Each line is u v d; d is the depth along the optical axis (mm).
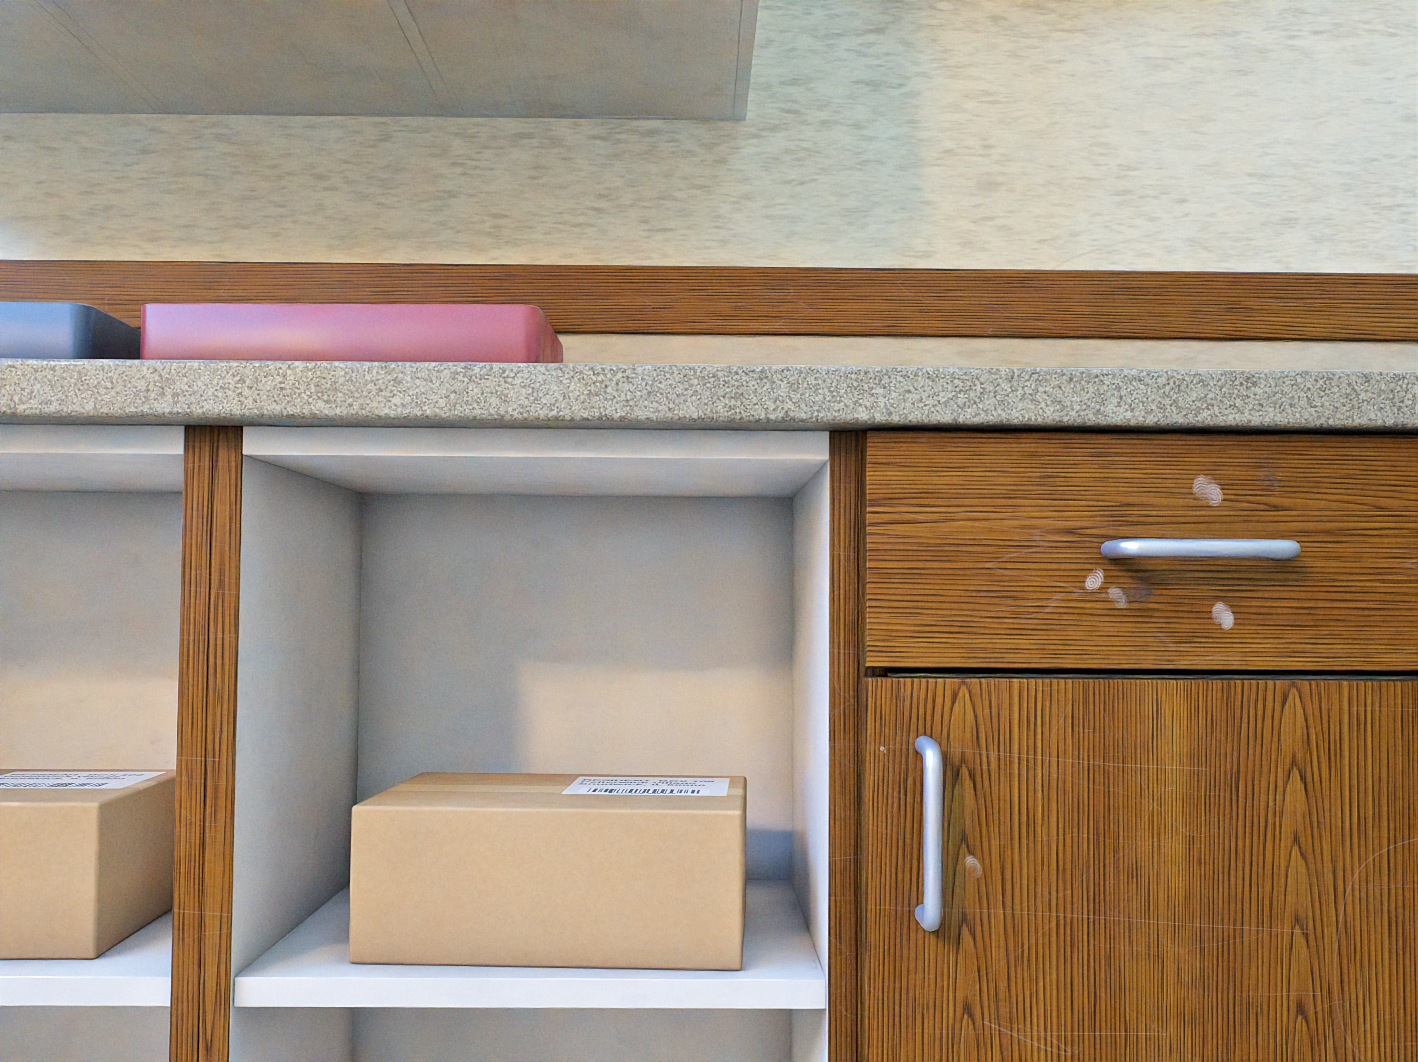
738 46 1049
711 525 1165
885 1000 820
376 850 875
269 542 907
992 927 823
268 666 907
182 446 852
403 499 1163
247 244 1198
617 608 1160
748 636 1161
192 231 1198
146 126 1202
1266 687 832
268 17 1000
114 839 908
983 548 834
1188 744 829
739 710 1158
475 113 1195
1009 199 1208
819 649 911
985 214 1207
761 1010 1146
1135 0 1219
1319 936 825
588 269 1195
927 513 834
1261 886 826
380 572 1160
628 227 1203
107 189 1199
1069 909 824
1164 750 829
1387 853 828
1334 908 826
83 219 1197
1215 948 824
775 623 1162
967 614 832
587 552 1163
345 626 1108
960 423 824
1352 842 828
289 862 958
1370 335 1200
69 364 817
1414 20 1221
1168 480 837
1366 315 1201
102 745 1150
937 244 1206
